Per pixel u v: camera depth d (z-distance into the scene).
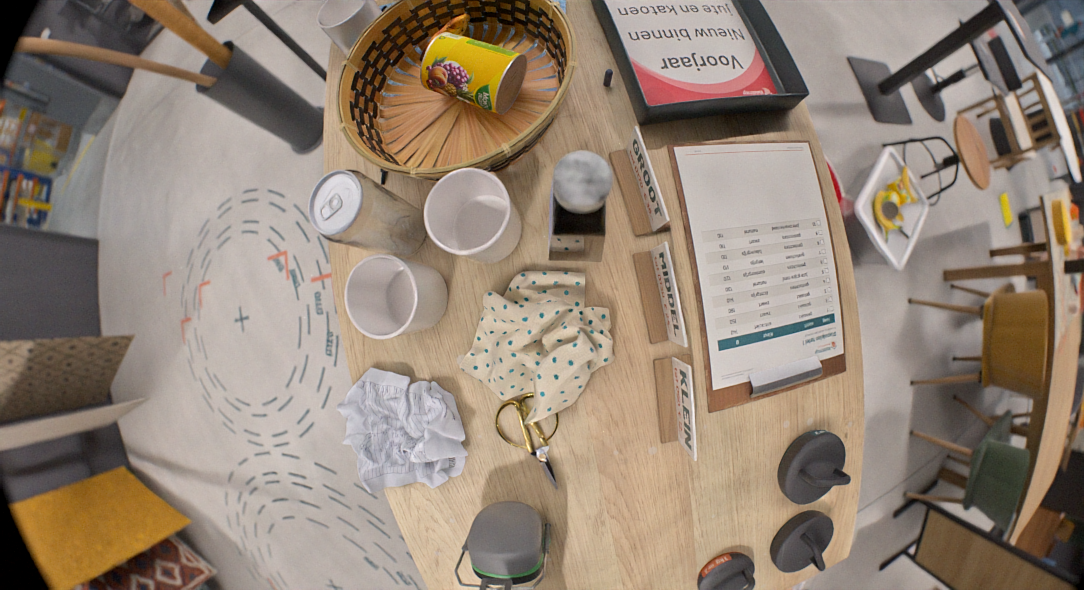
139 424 1.234
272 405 1.243
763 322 0.409
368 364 0.413
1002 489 0.535
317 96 1.291
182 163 1.291
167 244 1.274
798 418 0.407
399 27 0.370
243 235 1.270
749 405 0.409
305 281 1.261
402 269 0.408
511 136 0.416
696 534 0.402
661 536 0.403
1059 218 0.447
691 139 0.421
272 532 1.217
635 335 0.413
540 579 0.276
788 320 0.409
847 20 1.301
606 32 0.415
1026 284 1.238
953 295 1.243
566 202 0.240
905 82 1.092
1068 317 0.477
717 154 0.416
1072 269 0.422
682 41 0.422
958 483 1.011
